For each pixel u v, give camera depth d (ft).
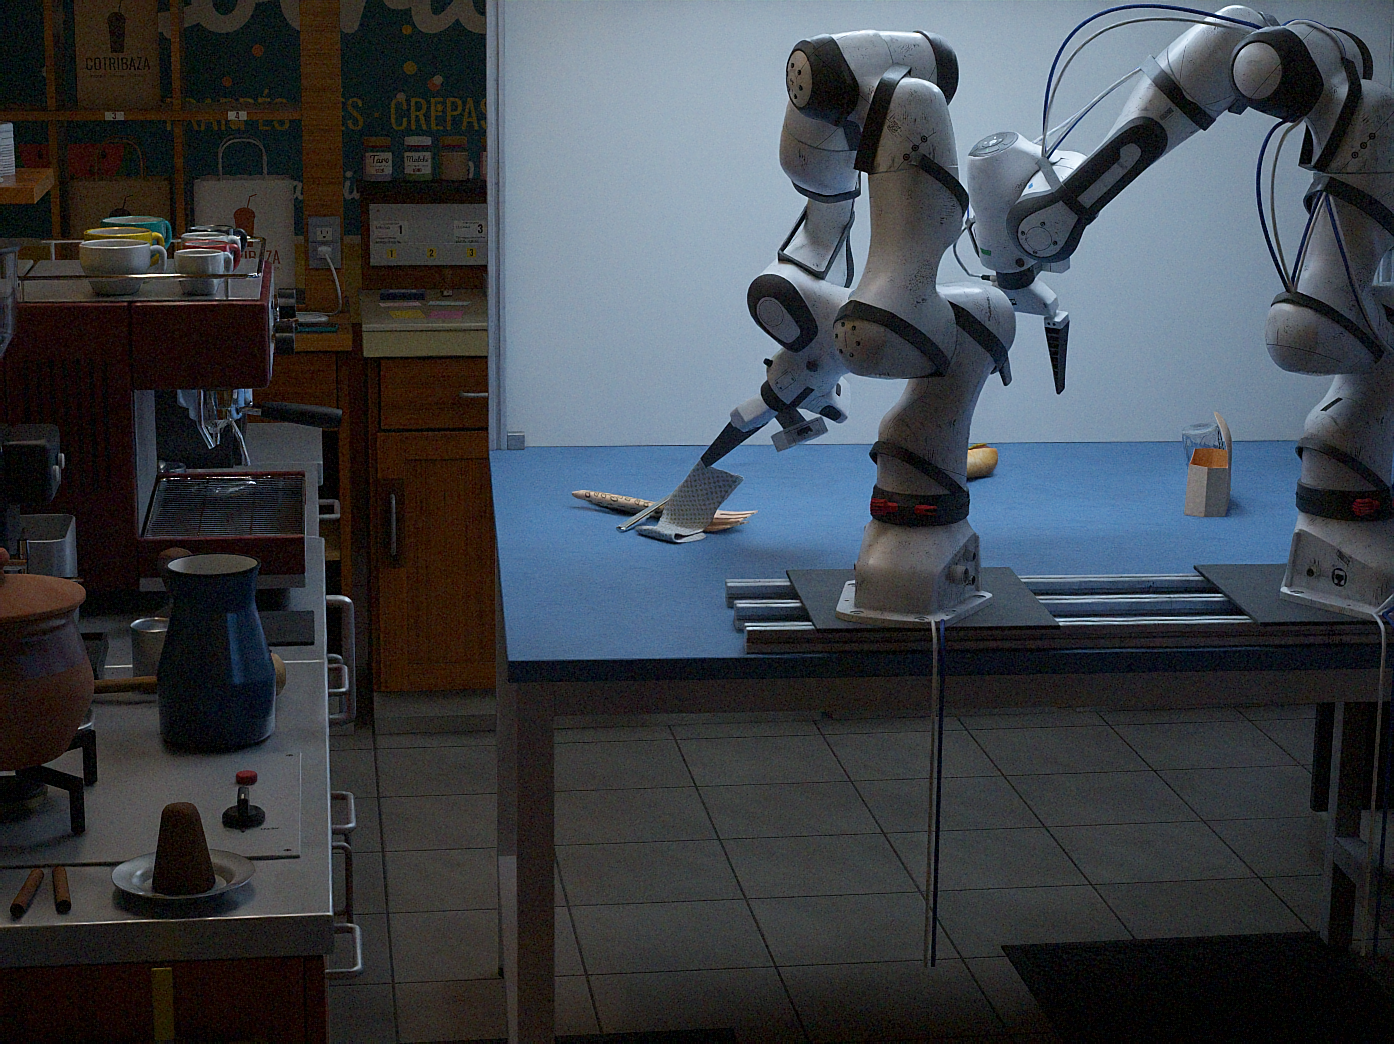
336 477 20.722
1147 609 10.953
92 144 24.657
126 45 19.272
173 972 7.806
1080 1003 14.683
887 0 14.152
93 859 8.223
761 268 14.406
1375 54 14.451
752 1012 14.547
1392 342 10.693
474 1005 14.604
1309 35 10.641
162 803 8.749
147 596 11.450
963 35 14.229
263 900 7.934
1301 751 19.225
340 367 18.777
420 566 19.122
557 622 10.903
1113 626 10.576
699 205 14.301
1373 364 10.735
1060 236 11.392
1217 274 14.640
